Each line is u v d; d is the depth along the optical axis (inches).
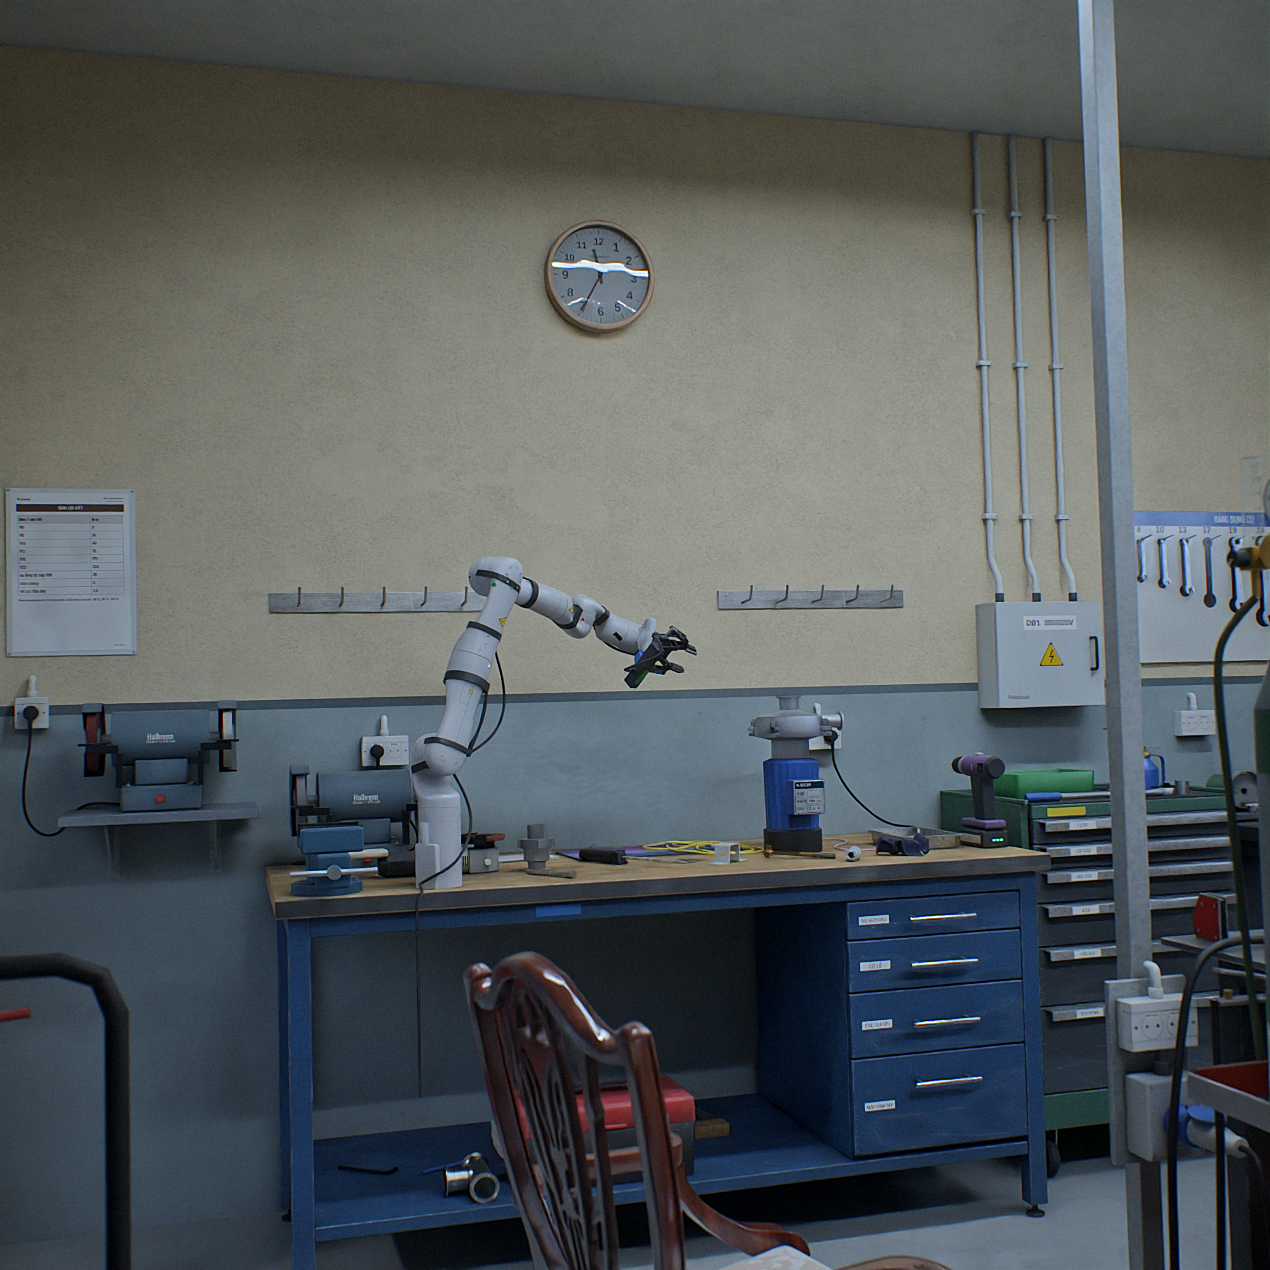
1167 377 176.93
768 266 163.36
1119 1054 89.41
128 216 144.86
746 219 162.93
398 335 151.61
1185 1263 125.56
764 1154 135.55
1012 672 163.85
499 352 154.45
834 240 165.74
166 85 146.50
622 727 156.02
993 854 138.46
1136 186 177.10
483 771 151.70
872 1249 130.50
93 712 134.73
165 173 146.04
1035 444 171.49
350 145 151.25
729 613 160.01
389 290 151.59
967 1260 127.44
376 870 115.86
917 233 168.66
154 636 143.52
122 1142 63.71
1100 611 167.33
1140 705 91.60
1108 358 92.24
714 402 160.78
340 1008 146.54
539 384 155.46
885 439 166.22
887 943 134.46
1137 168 177.27
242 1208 143.03
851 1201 142.89
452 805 124.38
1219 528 177.26
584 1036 60.30
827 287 165.21
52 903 139.72
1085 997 148.36
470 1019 150.03
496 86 154.86
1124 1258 126.99
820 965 139.52
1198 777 175.23
